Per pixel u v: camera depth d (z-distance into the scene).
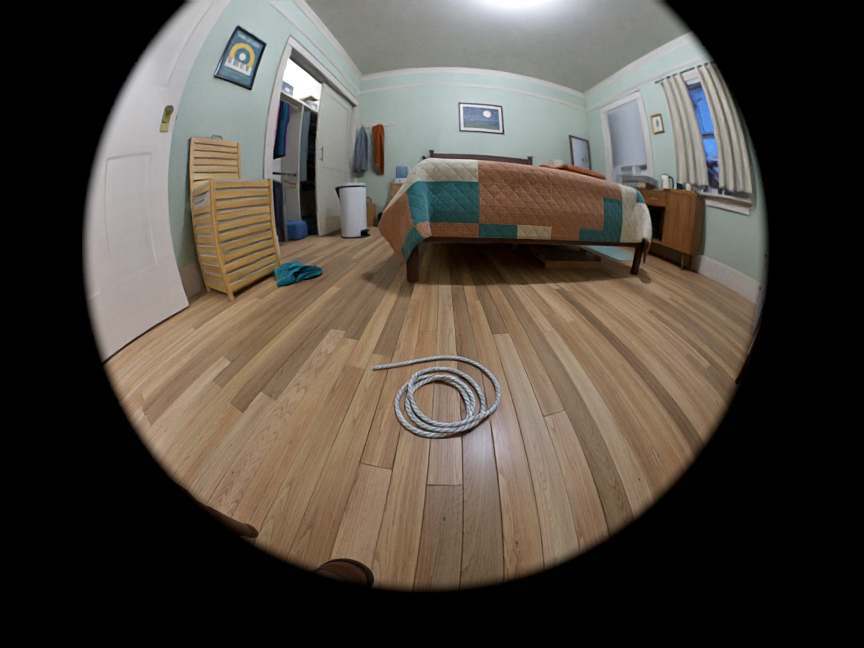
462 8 1.009
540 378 0.353
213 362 0.274
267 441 0.159
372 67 2.215
